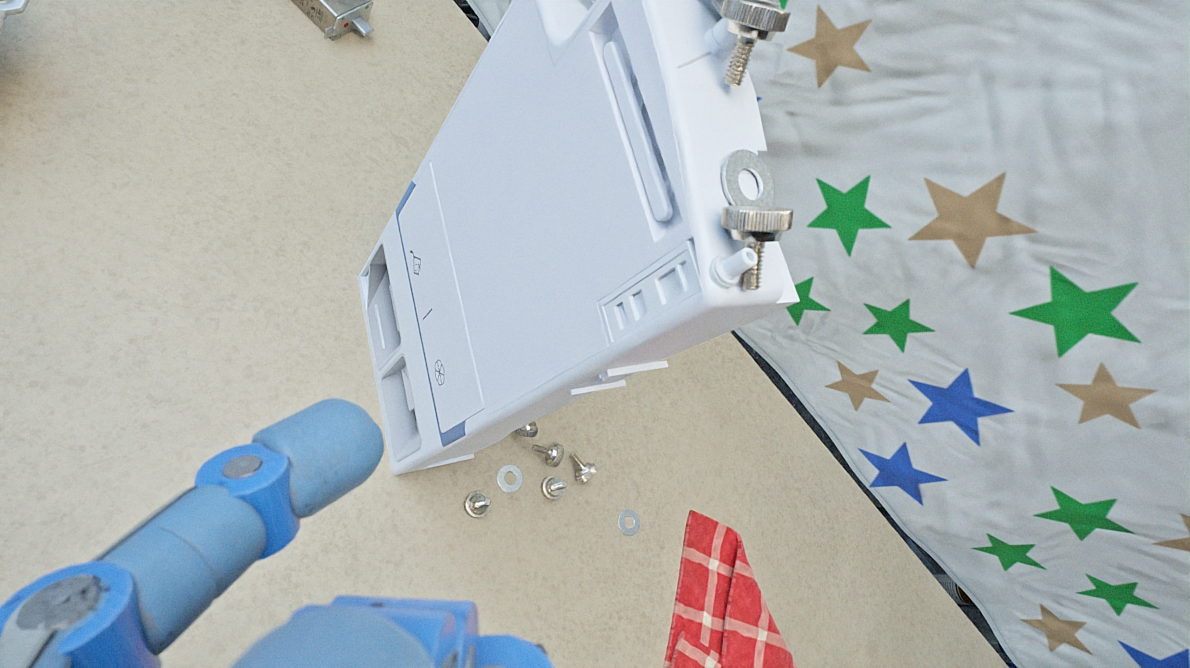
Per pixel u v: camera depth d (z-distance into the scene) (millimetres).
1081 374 508
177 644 364
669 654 514
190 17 503
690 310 189
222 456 120
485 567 468
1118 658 644
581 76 225
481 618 454
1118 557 585
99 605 88
